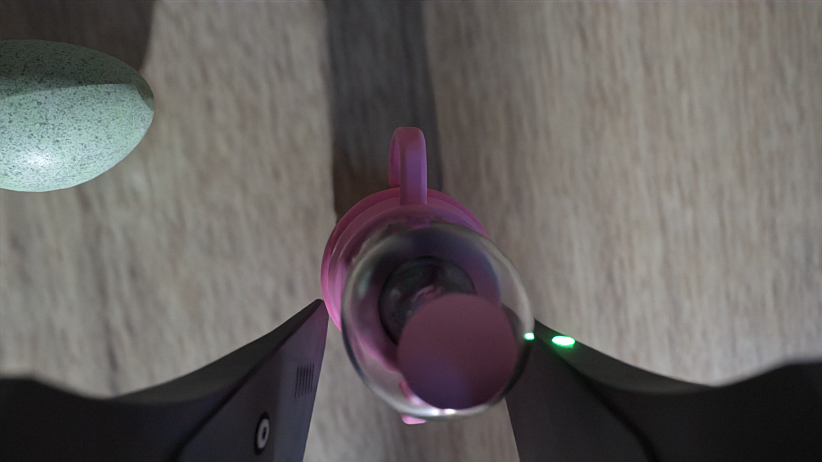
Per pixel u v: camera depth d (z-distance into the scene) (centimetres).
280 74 21.2
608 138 23.1
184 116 20.8
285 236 21.7
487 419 23.4
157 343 21.3
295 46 21.1
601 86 22.9
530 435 10.9
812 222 24.8
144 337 21.3
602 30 22.7
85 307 20.9
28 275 20.5
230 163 21.2
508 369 7.3
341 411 22.6
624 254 23.7
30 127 15.1
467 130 22.3
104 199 20.7
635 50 23.0
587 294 23.6
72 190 20.5
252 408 8.4
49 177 16.5
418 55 21.8
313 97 21.4
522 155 22.7
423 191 12.9
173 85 20.7
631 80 23.1
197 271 21.3
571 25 22.5
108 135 16.9
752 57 23.7
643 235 23.7
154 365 21.4
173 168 20.9
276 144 21.3
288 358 10.6
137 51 20.4
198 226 21.2
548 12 22.4
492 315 7.2
